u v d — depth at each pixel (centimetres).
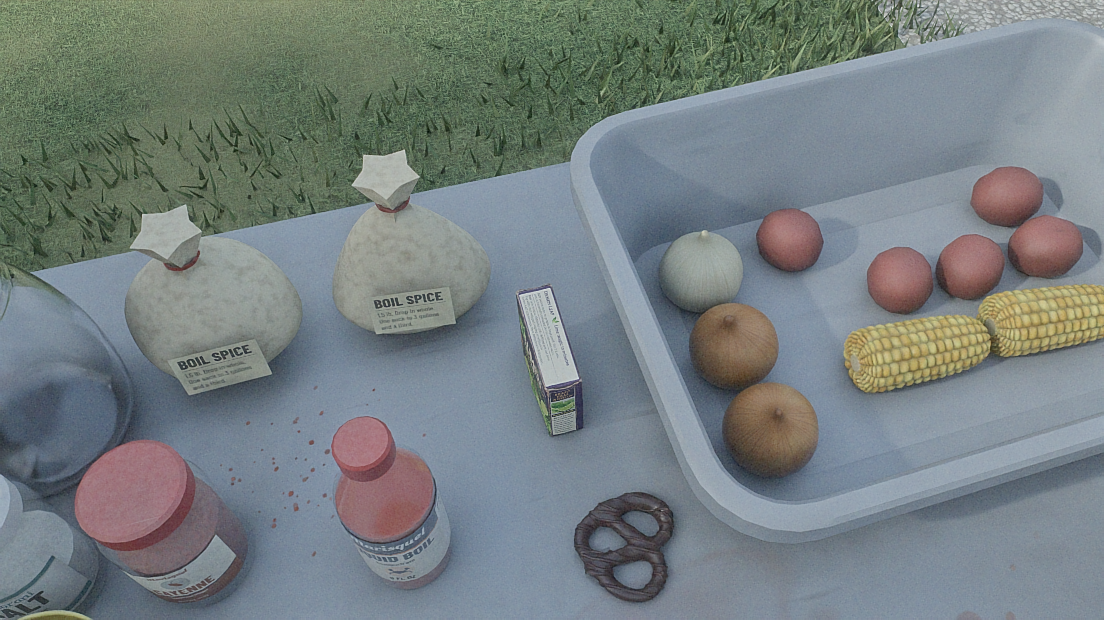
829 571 59.4
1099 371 66.9
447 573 60.0
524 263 74.6
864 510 48.3
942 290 71.4
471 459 64.7
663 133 66.8
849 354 65.9
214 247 61.0
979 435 64.3
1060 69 72.1
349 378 68.8
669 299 71.7
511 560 60.4
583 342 70.1
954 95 72.4
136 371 69.6
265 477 64.3
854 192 76.7
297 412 67.2
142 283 60.0
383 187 58.6
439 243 63.3
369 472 46.7
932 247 73.9
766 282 72.3
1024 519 61.1
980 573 59.1
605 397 67.3
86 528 49.7
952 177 78.0
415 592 59.3
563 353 61.0
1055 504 61.7
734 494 48.9
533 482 63.5
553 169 80.6
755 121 68.5
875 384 63.6
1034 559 59.5
